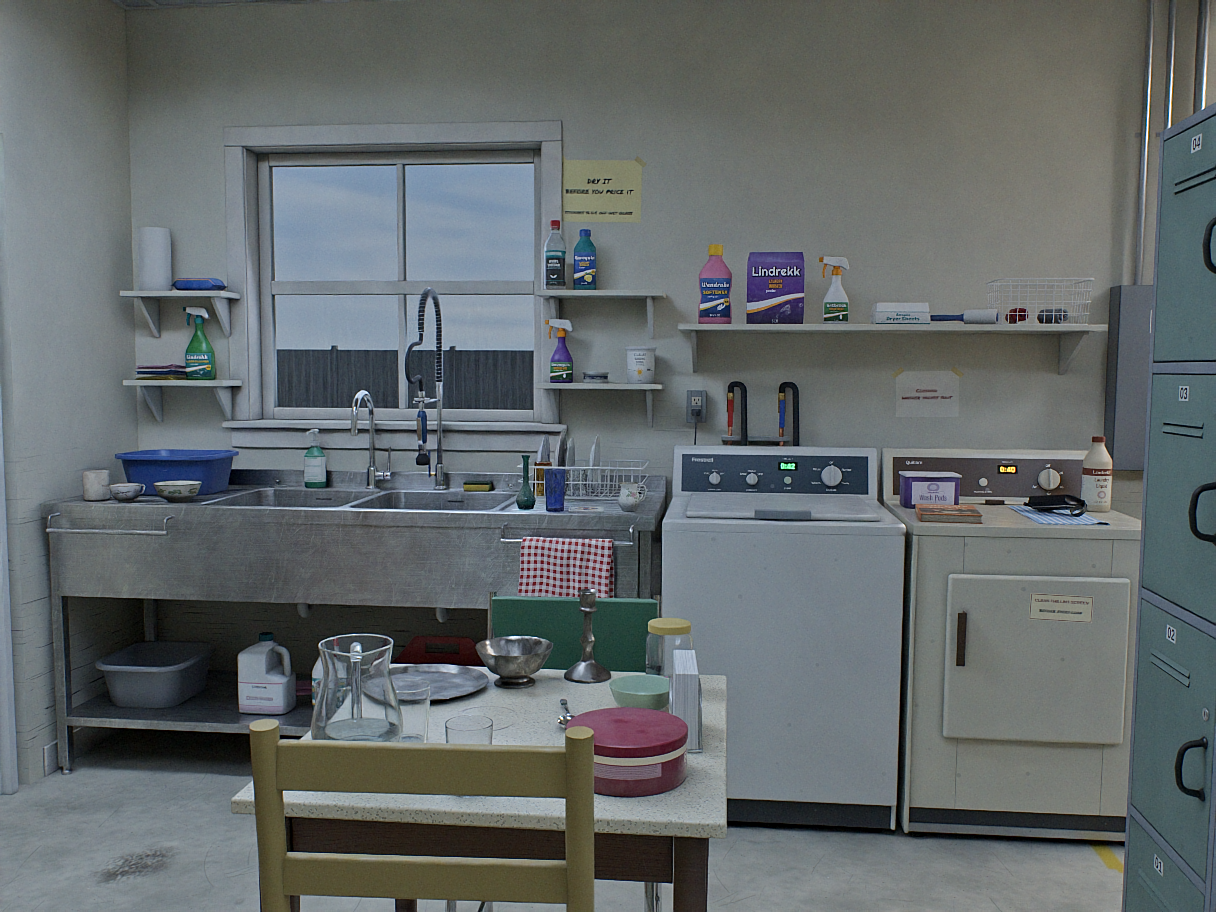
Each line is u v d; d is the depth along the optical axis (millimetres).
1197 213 1868
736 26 3759
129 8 3967
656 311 3873
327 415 4136
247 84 3956
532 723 1867
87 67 3752
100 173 3842
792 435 3861
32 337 3479
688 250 3843
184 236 4031
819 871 2931
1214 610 1781
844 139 3755
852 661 3097
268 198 4087
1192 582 1866
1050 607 2998
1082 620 2992
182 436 4099
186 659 3939
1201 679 1825
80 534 3483
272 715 3591
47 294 3553
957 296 3761
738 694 3140
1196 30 3606
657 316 3874
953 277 3756
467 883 1285
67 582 3502
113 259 3932
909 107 3723
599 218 3864
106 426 3905
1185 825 1877
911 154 3736
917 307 3536
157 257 3914
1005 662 3024
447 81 3880
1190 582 1874
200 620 4156
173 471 3725
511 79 3856
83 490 3579
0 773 3406
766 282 3581
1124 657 2990
